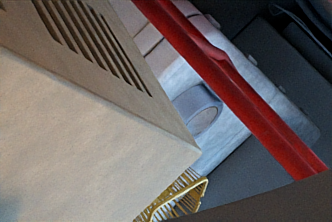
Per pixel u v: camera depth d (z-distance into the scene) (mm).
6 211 647
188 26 1296
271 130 1050
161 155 752
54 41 611
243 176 2037
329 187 50
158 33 1592
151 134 708
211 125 1739
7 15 554
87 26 732
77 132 627
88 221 757
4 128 562
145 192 790
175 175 806
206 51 1219
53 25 635
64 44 629
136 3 1143
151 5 1133
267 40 2658
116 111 642
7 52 507
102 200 743
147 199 806
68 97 584
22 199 649
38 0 642
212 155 2001
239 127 1980
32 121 577
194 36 1178
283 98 2031
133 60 801
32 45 560
